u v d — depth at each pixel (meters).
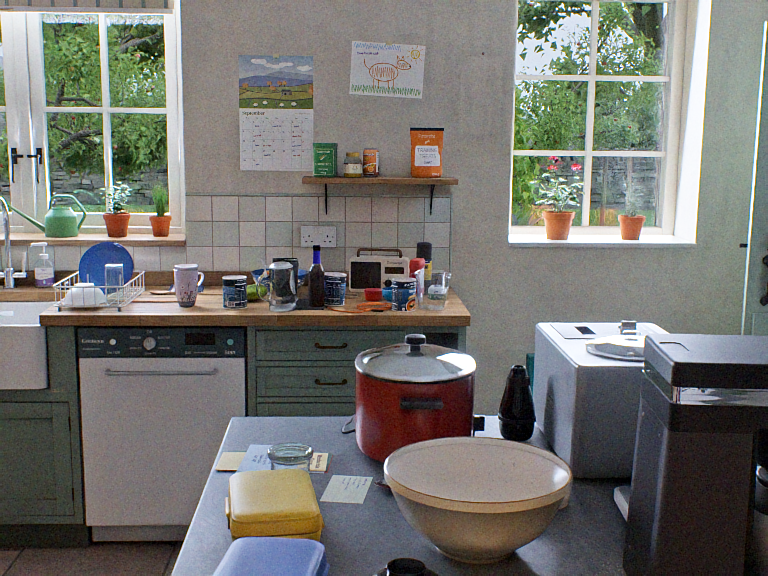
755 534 1.268
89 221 4.082
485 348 4.037
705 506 1.204
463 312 3.414
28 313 3.741
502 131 3.885
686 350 1.250
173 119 4.026
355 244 3.929
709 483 1.200
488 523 1.331
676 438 1.193
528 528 1.360
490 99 3.860
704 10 3.907
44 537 3.525
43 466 3.424
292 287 3.396
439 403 1.731
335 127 3.852
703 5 3.918
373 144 3.869
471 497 1.568
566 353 1.801
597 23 4.105
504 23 3.813
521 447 1.569
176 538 3.572
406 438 1.776
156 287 3.872
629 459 1.736
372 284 3.799
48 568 3.367
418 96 3.842
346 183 3.715
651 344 1.301
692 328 4.065
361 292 3.806
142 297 3.641
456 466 1.585
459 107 3.860
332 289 3.489
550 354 1.920
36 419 3.394
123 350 3.354
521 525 1.348
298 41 3.788
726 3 3.839
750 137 3.936
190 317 3.319
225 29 3.769
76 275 3.885
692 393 1.184
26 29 3.939
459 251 3.962
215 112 3.821
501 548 1.369
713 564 1.215
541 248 3.976
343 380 3.410
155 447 3.424
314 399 3.420
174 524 3.476
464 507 1.318
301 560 1.258
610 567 1.410
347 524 1.553
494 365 4.051
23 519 3.447
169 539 3.572
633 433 1.728
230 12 3.759
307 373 3.403
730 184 3.965
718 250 4.012
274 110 3.825
